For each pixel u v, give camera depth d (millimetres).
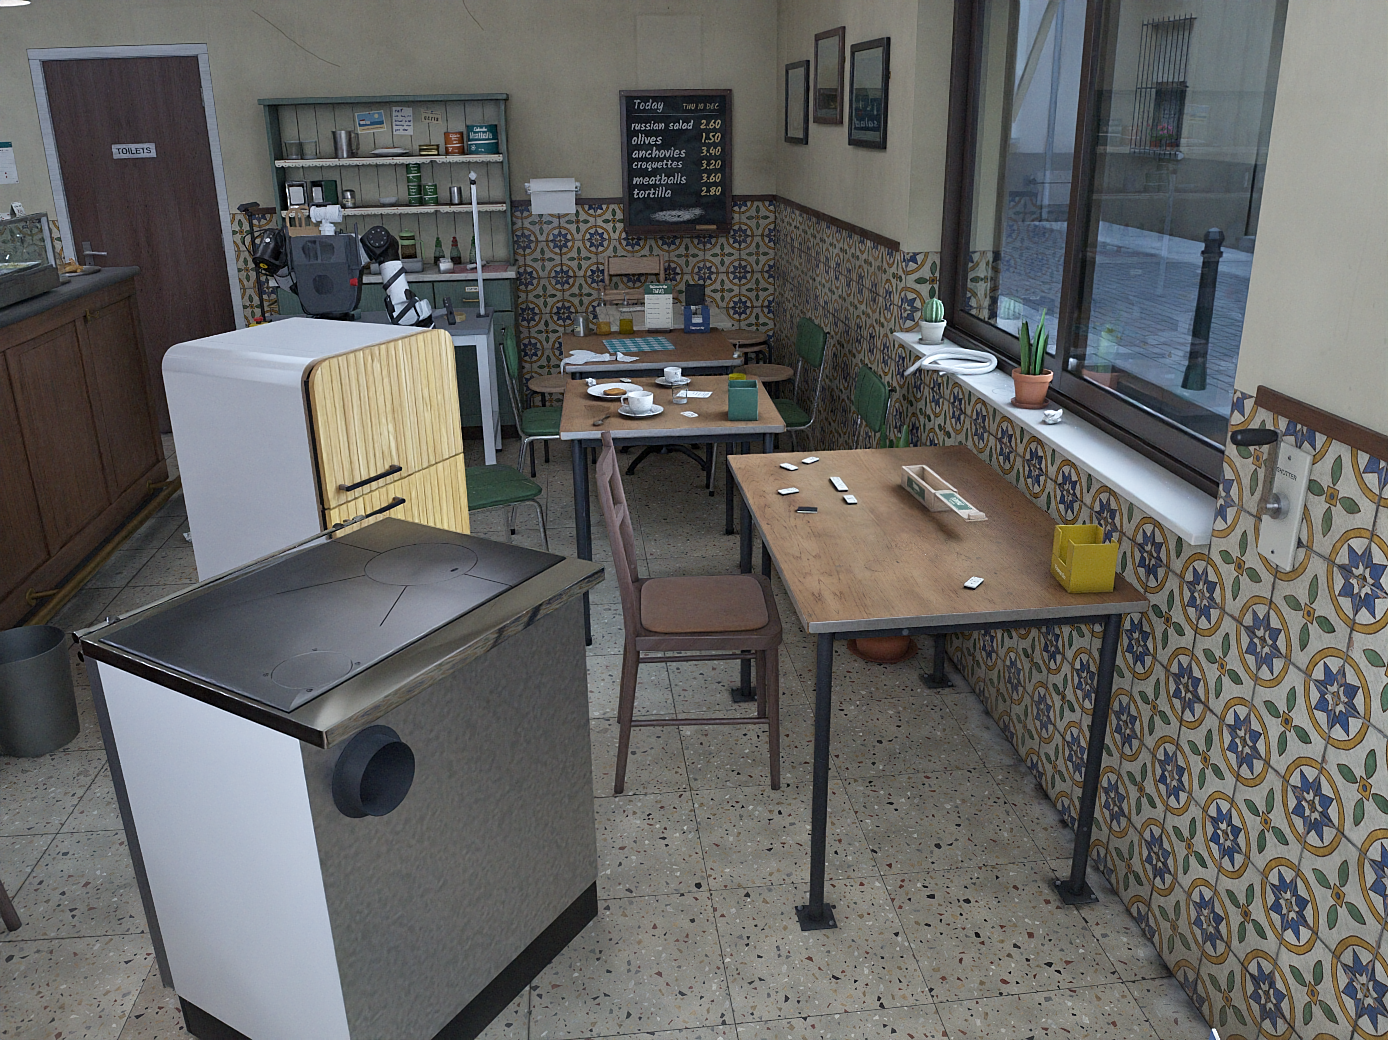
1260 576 1882
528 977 2232
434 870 1908
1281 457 1789
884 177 4009
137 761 1865
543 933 2254
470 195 5914
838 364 4869
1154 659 2258
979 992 2199
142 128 5645
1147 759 2305
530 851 2157
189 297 5963
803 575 2320
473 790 1967
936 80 3611
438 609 1922
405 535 2261
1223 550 1991
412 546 2203
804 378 5608
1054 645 2749
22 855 2631
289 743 1607
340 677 1692
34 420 3827
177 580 4221
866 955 2304
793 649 3627
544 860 2206
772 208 6143
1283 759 1838
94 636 1842
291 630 1849
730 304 6302
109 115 5605
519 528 4710
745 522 3140
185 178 5754
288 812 1667
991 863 2581
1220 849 2041
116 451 4518
